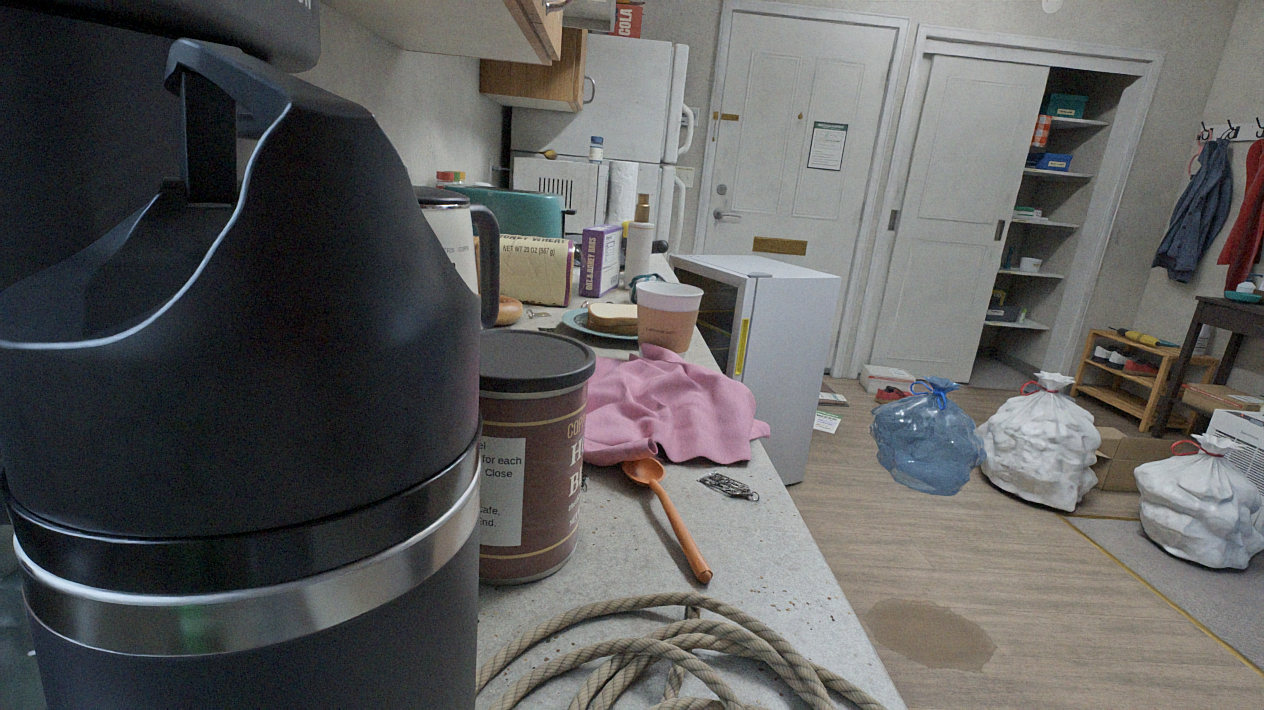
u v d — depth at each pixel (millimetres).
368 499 89
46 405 74
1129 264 3742
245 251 74
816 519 2201
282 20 183
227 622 82
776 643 333
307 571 85
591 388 636
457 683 118
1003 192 3623
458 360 100
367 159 84
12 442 78
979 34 3331
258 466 79
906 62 3372
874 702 308
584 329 919
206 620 81
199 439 75
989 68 3427
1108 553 2152
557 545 388
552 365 368
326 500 85
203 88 108
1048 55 3404
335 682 92
